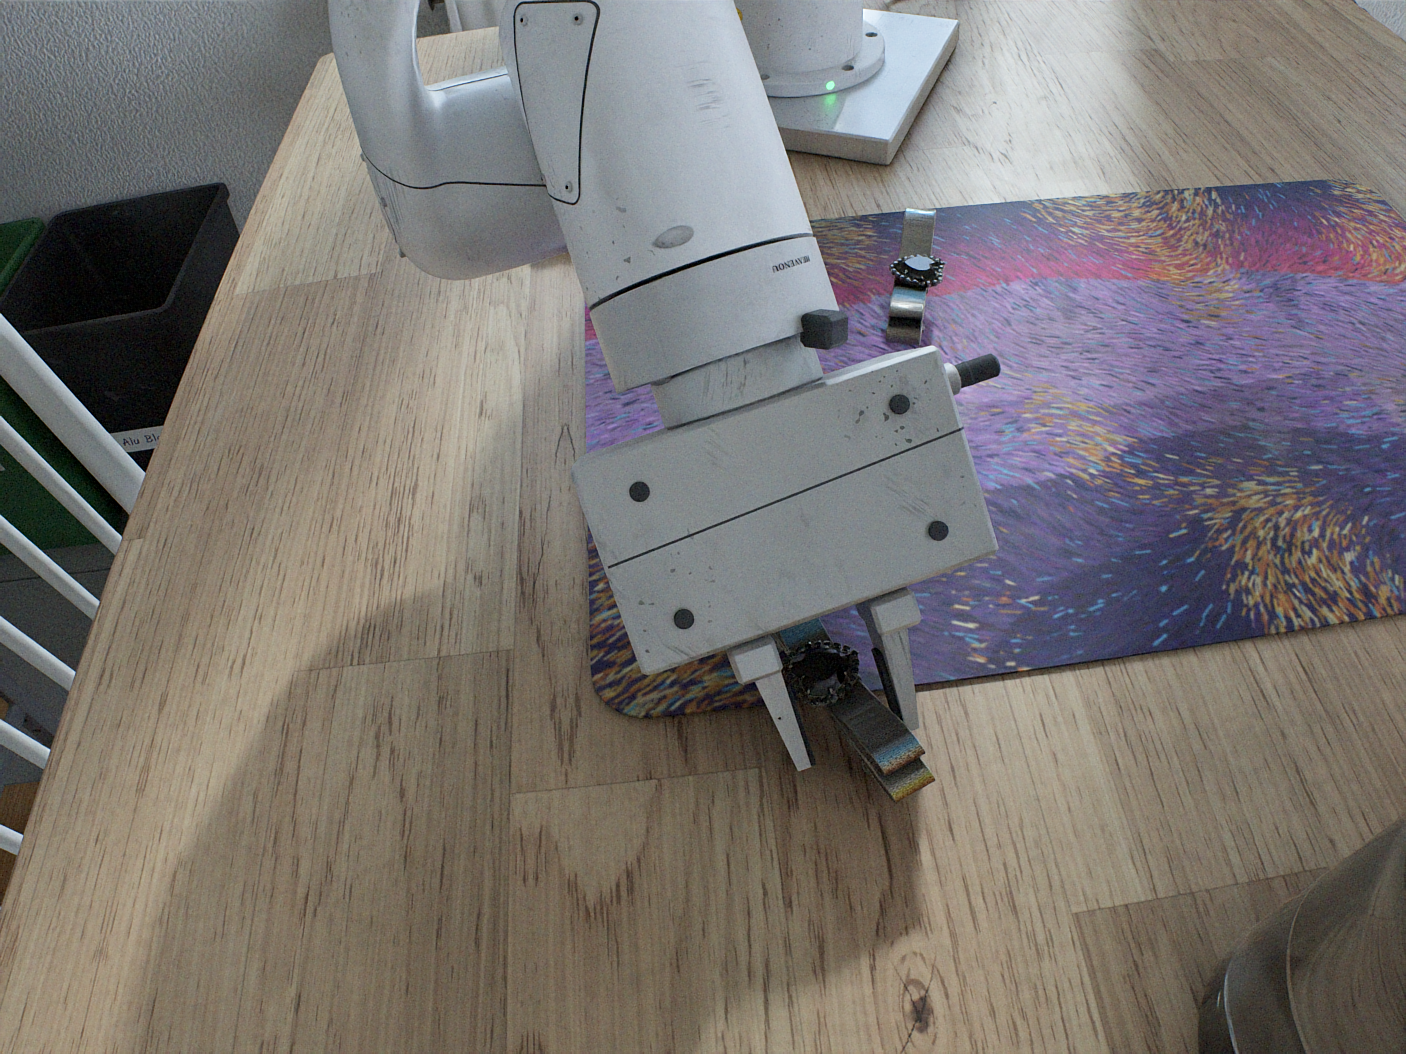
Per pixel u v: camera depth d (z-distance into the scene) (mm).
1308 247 506
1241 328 466
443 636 389
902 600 316
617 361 300
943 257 519
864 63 619
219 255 1280
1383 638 350
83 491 1384
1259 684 344
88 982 305
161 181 1316
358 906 319
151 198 1302
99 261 1364
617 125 273
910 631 371
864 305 497
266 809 345
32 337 1116
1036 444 427
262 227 605
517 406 472
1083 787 326
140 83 1205
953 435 298
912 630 371
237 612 405
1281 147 577
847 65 619
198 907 321
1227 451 415
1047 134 600
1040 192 557
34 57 1158
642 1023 289
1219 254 506
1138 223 528
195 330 1197
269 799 347
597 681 368
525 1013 293
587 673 373
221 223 1291
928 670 359
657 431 332
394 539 424
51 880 330
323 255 575
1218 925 290
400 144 311
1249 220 525
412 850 331
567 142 282
